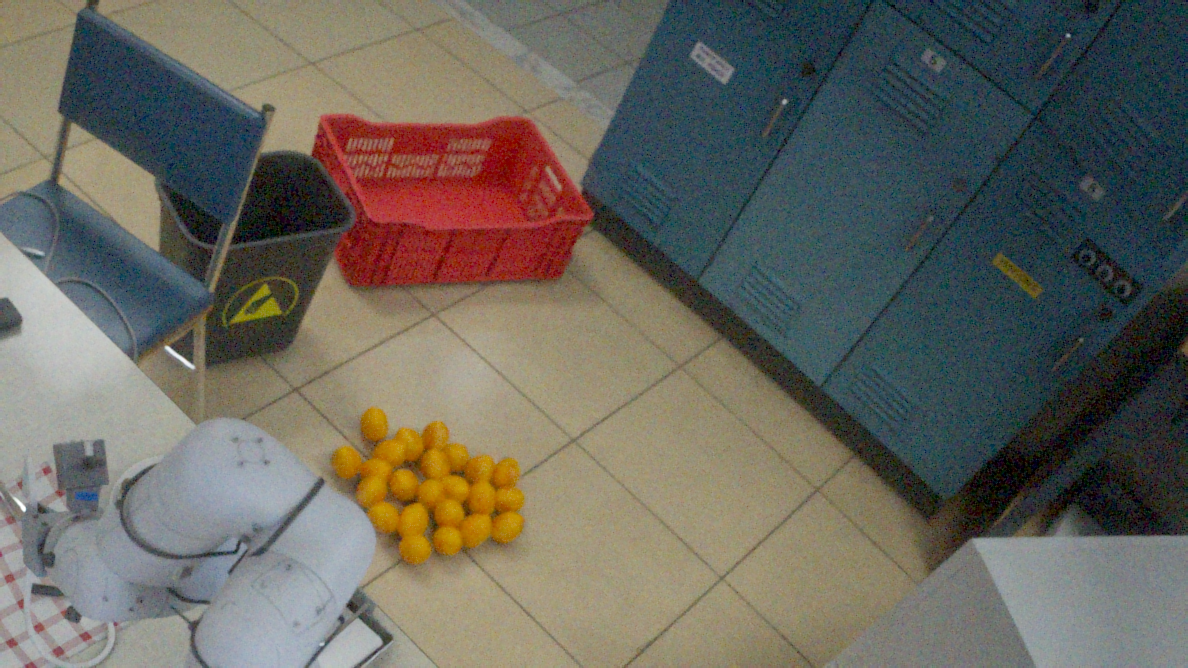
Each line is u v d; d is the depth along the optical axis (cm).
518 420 264.9
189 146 180.0
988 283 233.8
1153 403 207.3
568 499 256.2
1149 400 207.6
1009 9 198.5
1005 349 238.8
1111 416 268.4
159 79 175.9
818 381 279.2
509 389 269.3
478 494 243.2
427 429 249.0
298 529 82.0
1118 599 169.2
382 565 236.4
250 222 248.0
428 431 248.7
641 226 292.5
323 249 231.8
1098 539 175.2
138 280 194.7
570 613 240.7
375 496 236.6
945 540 278.8
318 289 272.3
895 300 252.5
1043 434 285.2
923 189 233.3
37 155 276.2
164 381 248.2
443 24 346.0
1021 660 159.9
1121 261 209.4
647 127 274.9
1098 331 220.8
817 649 251.0
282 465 82.2
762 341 289.2
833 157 244.6
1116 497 261.7
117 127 185.7
